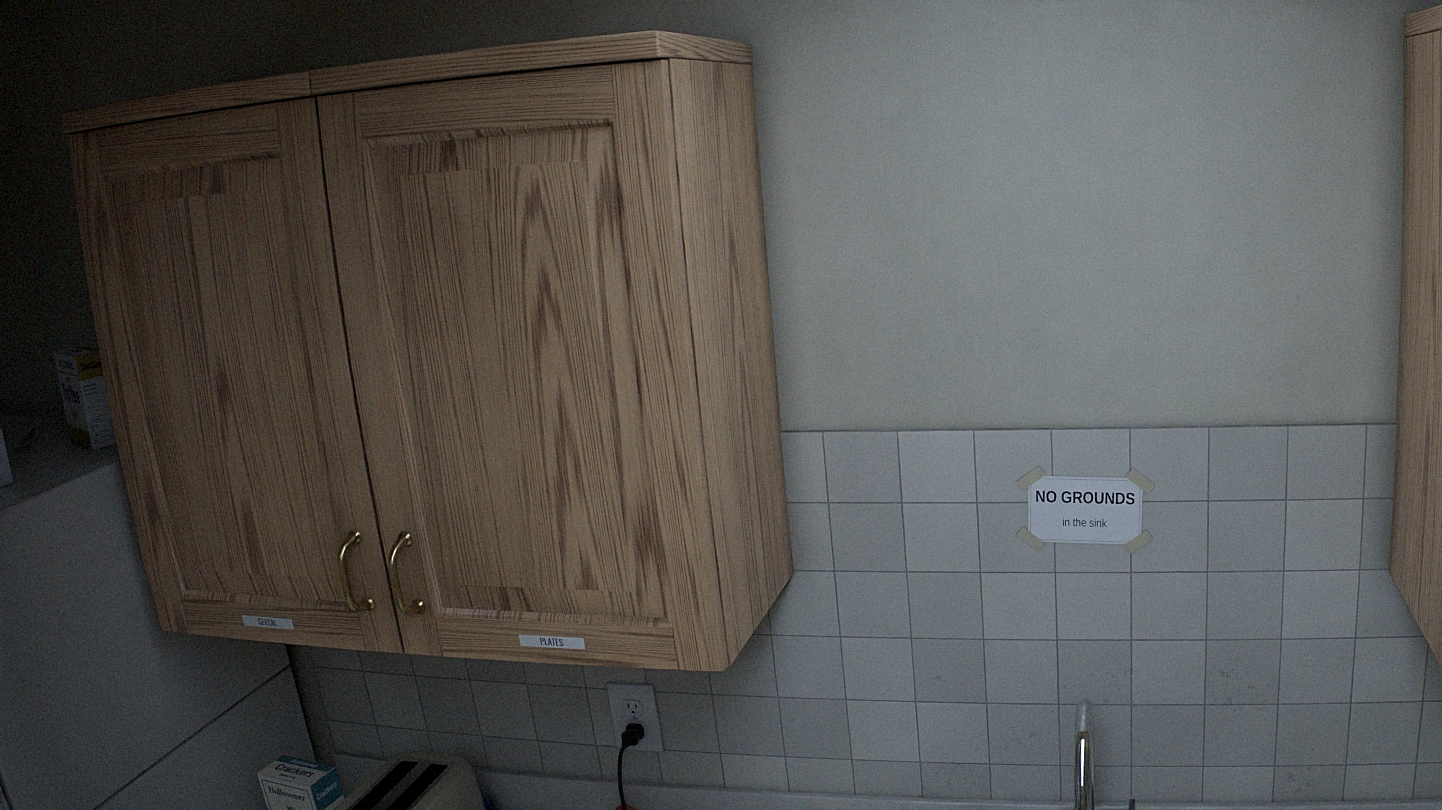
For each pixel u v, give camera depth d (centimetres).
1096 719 171.0
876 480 166.2
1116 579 165.3
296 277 135.3
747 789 181.5
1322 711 166.4
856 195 157.8
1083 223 155.0
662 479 135.0
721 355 141.9
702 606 138.4
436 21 159.1
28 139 172.8
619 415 134.2
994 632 169.6
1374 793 168.6
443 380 135.9
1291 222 151.6
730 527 143.8
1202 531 162.1
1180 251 154.3
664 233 128.0
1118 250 155.3
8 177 175.2
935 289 159.6
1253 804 170.7
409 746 188.9
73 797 133.7
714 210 139.9
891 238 158.6
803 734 177.7
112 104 132.2
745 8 153.6
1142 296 156.3
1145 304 156.5
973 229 157.0
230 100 129.9
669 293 129.6
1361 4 143.9
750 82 154.0
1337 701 165.7
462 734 186.6
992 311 159.3
